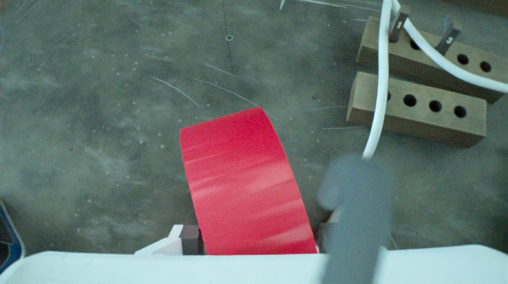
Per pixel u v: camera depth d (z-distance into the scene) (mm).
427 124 323
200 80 373
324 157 345
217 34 390
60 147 355
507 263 140
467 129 318
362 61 368
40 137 359
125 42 391
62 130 361
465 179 334
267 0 402
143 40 391
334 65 375
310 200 333
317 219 328
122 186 341
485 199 328
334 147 348
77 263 153
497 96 342
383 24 344
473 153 342
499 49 378
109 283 141
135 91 372
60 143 357
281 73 373
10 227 324
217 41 387
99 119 363
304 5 399
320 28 389
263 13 397
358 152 346
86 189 341
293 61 377
